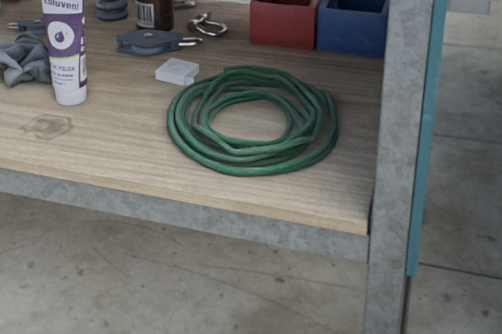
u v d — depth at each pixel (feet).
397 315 2.913
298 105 3.605
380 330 2.969
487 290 4.285
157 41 4.140
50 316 4.254
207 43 4.272
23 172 3.316
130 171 3.174
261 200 2.958
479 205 4.970
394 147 2.642
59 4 3.560
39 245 4.804
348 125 3.425
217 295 4.343
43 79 3.900
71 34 3.559
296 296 4.309
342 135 3.352
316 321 4.135
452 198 5.048
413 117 2.574
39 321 4.223
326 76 3.855
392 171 2.680
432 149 5.578
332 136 3.276
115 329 4.146
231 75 3.741
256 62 4.032
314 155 3.149
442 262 4.505
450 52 6.993
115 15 4.618
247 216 2.992
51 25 3.605
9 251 4.765
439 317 4.121
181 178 3.113
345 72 3.885
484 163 5.391
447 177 5.261
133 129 3.475
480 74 6.587
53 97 3.782
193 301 4.309
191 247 4.723
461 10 3.670
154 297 4.351
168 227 4.908
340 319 4.140
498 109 6.049
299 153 3.218
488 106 6.097
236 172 3.087
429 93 2.521
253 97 3.645
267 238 3.000
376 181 2.719
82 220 5.011
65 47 3.584
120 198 3.182
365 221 2.816
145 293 4.382
